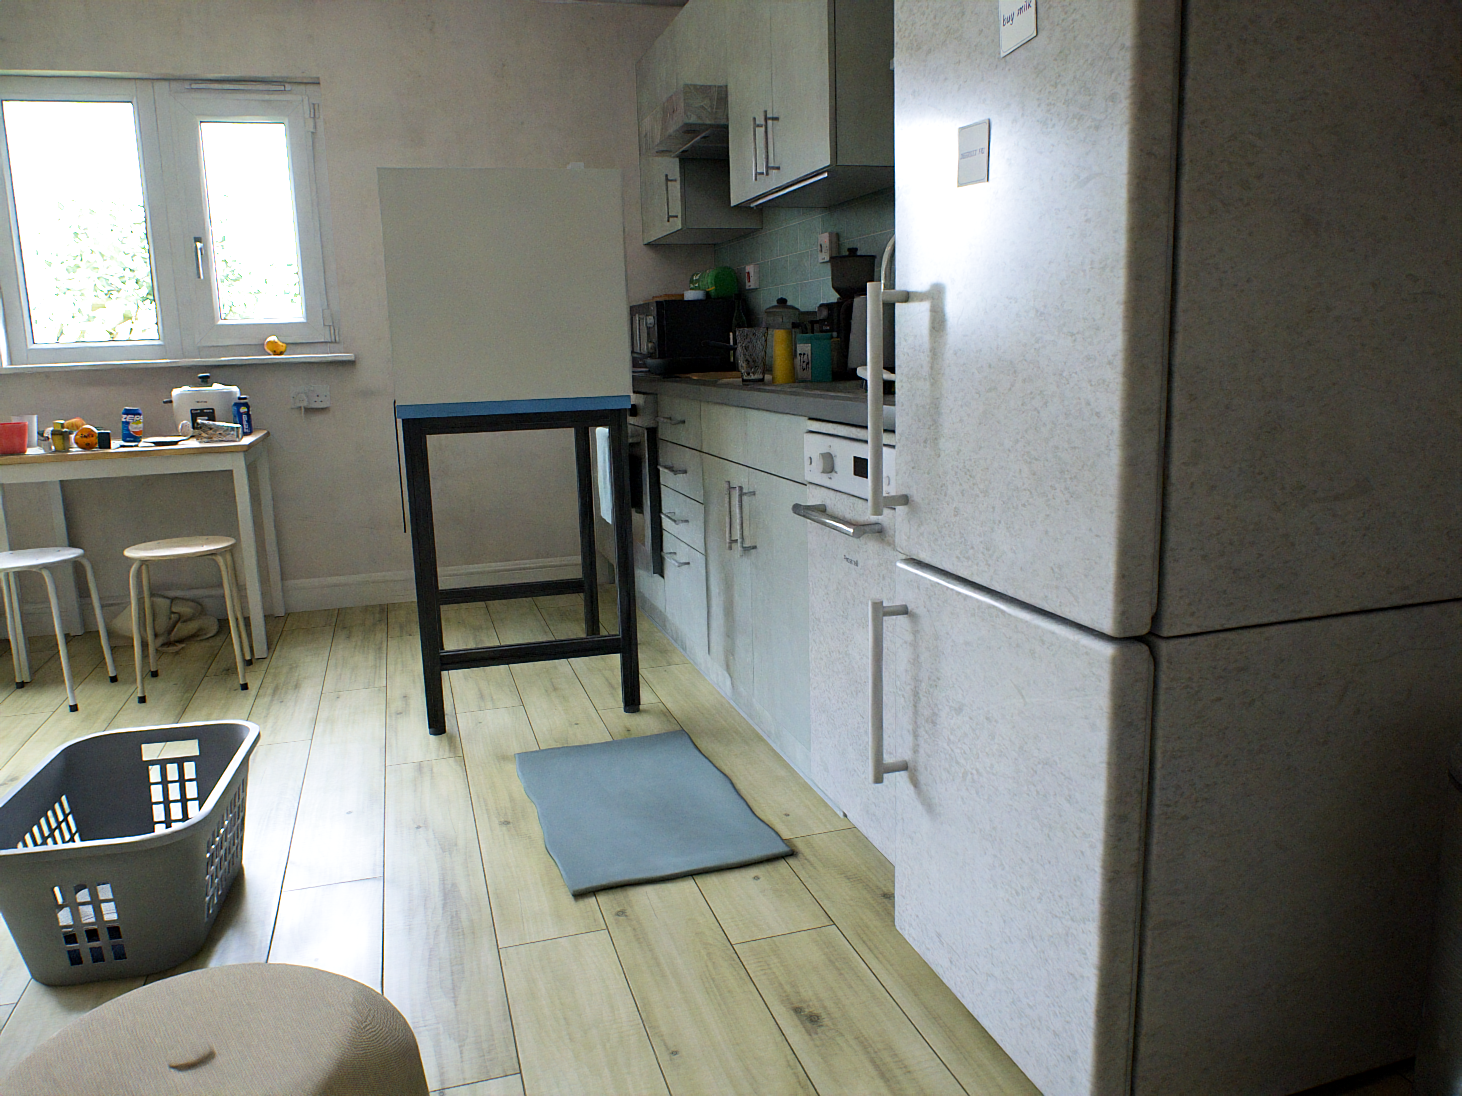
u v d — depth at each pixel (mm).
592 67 4305
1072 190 1162
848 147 2568
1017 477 1316
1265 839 1273
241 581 4249
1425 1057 1180
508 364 2740
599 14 4278
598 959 1799
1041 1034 1367
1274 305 1144
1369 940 1359
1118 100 1076
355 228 4150
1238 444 1161
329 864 2161
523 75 4234
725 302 4074
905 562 1648
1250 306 1135
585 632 3784
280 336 4202
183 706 3174
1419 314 1206
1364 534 1237
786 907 1948
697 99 3228
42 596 4045
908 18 1478
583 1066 1528
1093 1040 1258
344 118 4071
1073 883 1271
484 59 4181
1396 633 1279
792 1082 1482
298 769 2665
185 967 1802
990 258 1332
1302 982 1335
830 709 2113
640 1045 1572
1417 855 1358
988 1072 1489
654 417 3360
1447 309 1217
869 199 3083
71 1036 1078
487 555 4520
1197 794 1229
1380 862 1340
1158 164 1073
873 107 2570
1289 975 1326
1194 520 1161
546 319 2745
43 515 3999
